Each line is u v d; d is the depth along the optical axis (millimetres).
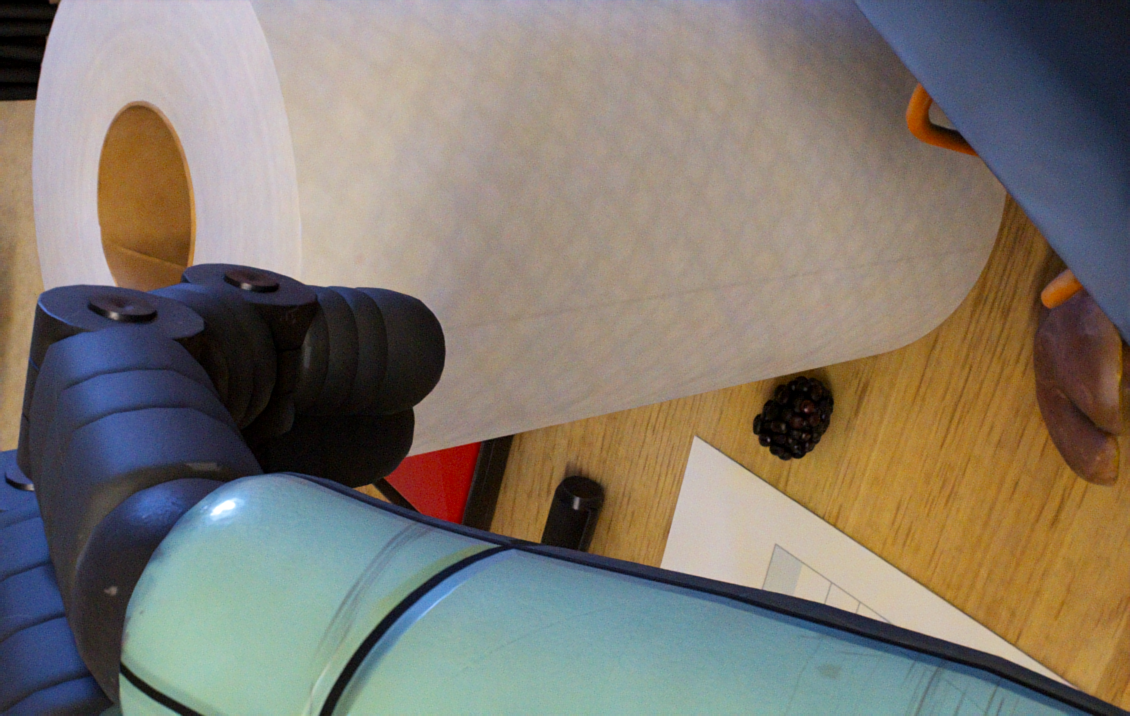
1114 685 425
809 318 397
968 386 451
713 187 350
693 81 348
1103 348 368
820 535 501
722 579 536
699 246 351
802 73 373
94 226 344
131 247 345
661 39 346
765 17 374
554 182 319
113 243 342
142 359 110
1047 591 439
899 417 472
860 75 388
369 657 77
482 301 314
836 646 74
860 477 487
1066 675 437
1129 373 388
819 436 485
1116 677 424
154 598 82
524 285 320
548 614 77
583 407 370
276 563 81
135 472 93
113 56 327
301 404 143
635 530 567
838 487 494
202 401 106
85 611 87
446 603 78
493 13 319
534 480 606
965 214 421
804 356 418
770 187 363
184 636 80
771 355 403
